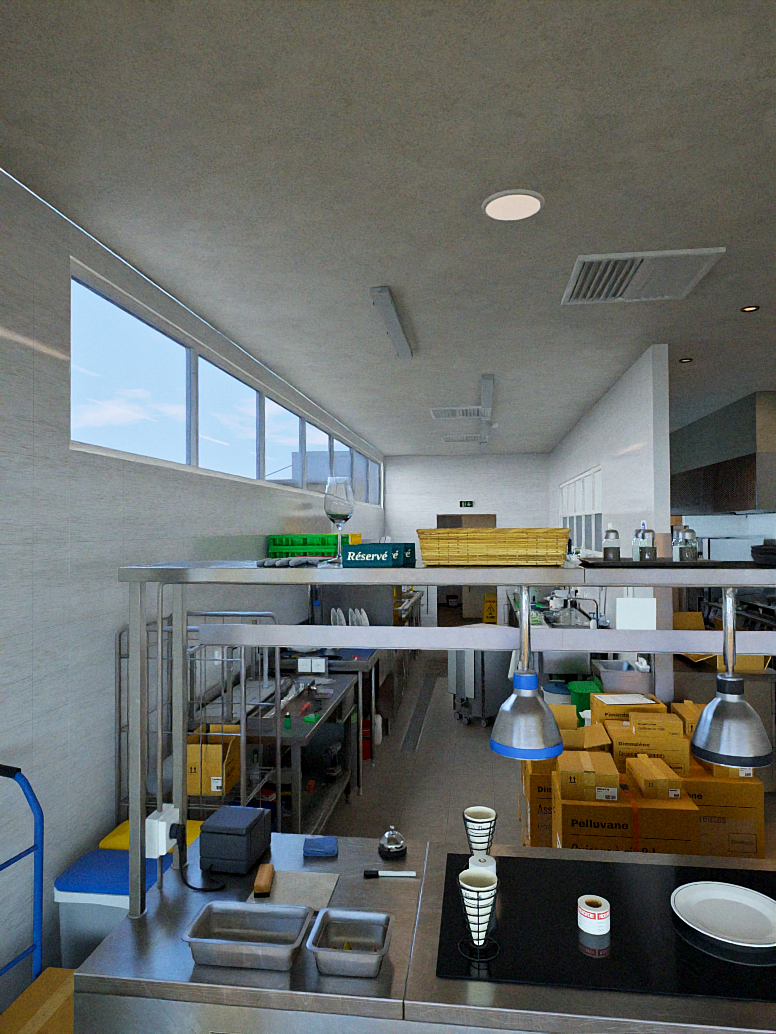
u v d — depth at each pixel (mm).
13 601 2235
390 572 1561
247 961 1458
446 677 8349
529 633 1676
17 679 2251
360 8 1522
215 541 3955
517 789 4780
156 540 3230
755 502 5929
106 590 2793
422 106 1879
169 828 1777
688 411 6932
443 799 4613
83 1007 1448
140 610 1676
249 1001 1403
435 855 1964
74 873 2272
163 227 2624
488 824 1836
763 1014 1318
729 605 1614
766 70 1738
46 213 2423
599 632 1900
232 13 1535
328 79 1763
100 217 2537
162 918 1655
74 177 2247
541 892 1753
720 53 1674
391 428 8002
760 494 5890
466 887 1496
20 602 2269
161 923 1634
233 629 2036
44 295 2408
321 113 1908
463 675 6303
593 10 1532
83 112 1897
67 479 2534
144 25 1570
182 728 1907
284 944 1547
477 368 4993
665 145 2078
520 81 1775
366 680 6034
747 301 3533
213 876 1839
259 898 1736
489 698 6303
